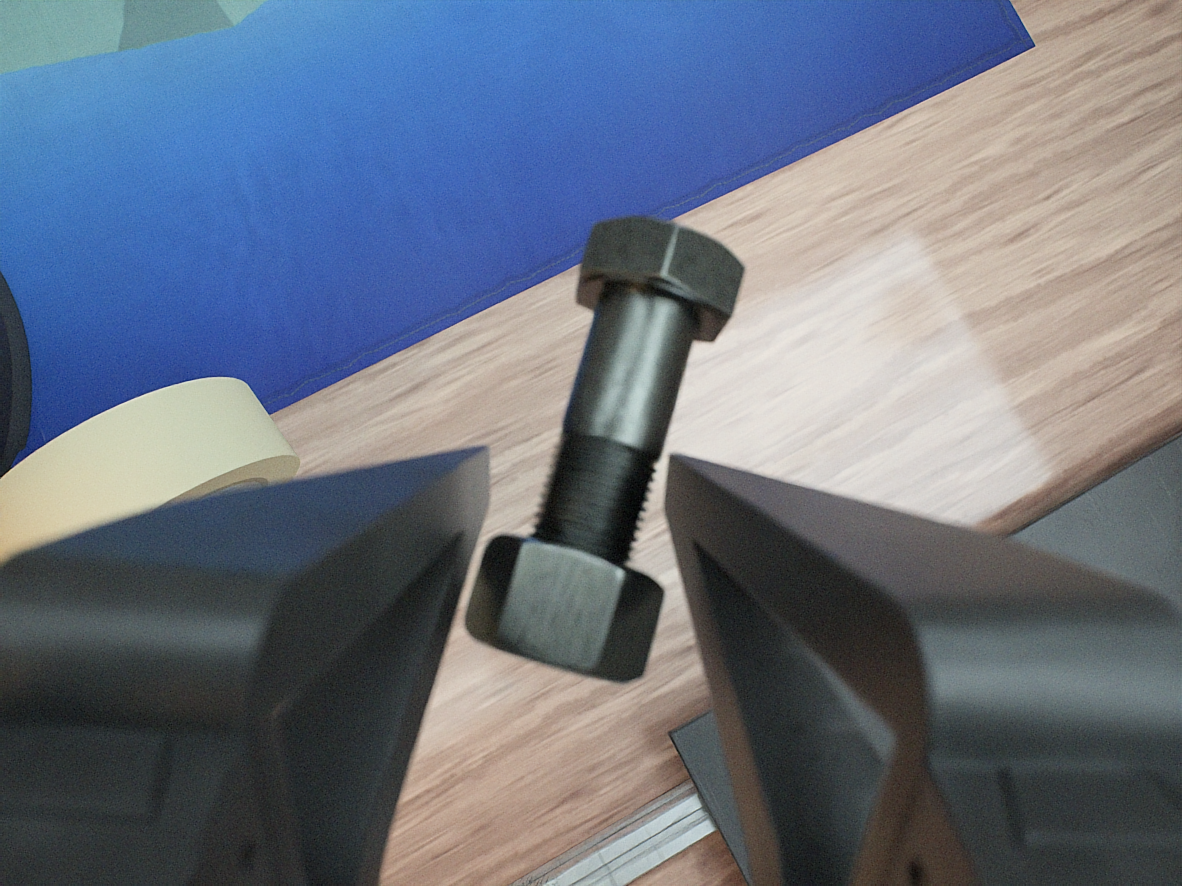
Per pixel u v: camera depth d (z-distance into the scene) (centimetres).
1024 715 5.2
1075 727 5.2
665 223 11.6
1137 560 39.9
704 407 41.5
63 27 40.6
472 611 11.6
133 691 5.1
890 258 43.3
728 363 41.8
